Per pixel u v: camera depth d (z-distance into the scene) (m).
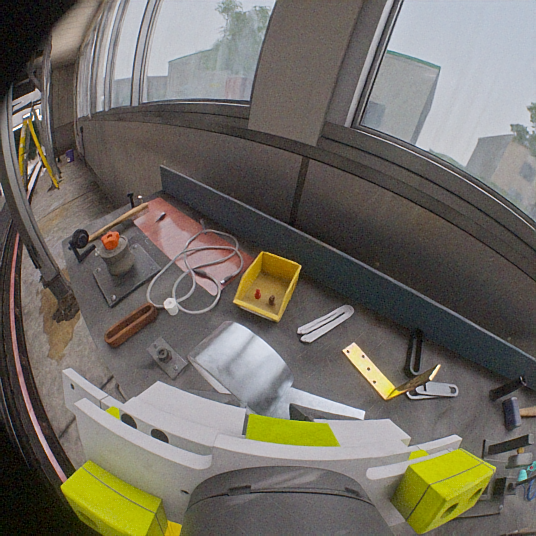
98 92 1.068
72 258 0.319
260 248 0.605
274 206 0.691
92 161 1.925
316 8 0.263
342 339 0.449
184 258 0.477
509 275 0.447
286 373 0.121
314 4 0.255
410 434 0.302
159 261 0.450
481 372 0.449
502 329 0.533
